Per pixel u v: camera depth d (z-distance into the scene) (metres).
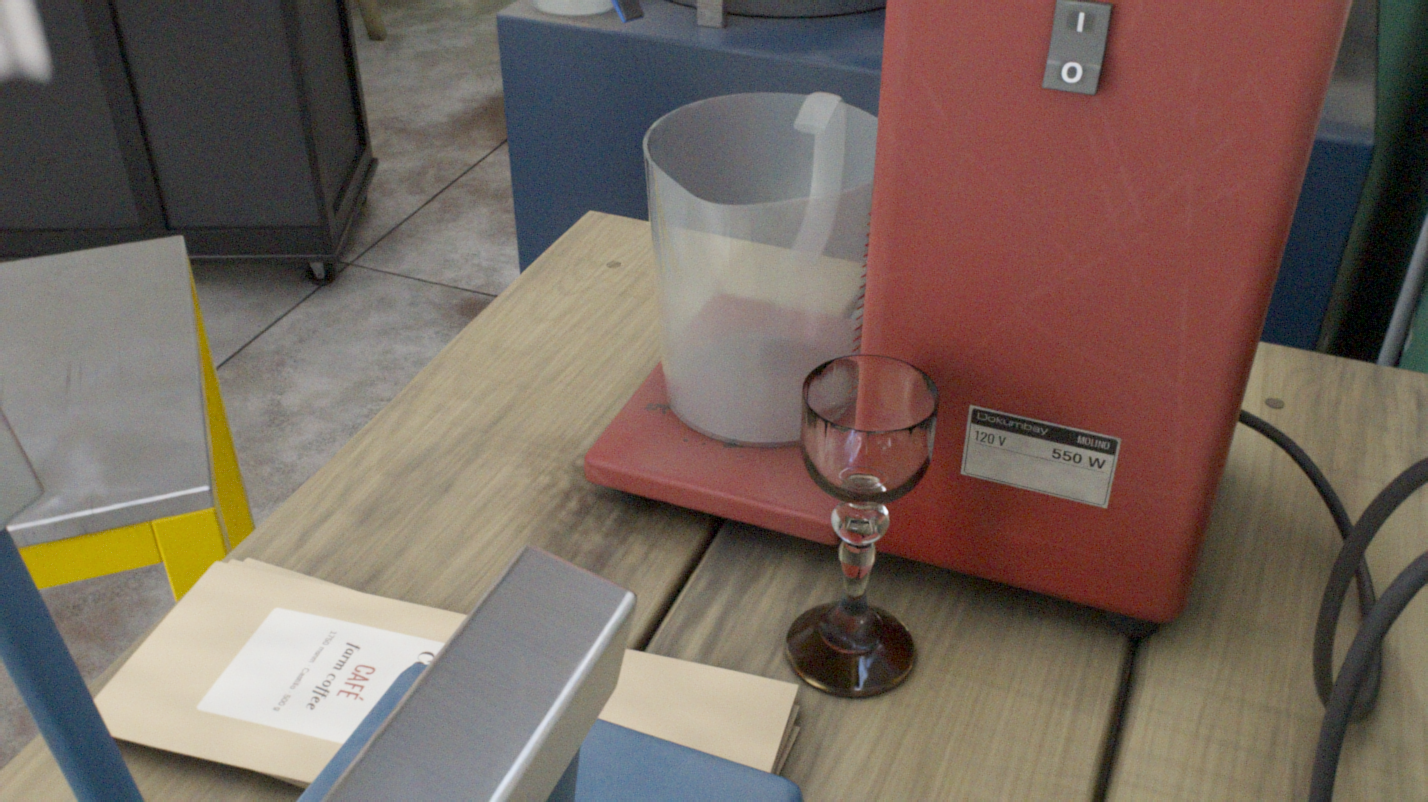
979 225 0.508
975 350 0.538
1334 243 1.316
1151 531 0.552
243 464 1.999
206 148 2.244
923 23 0.475
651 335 0.795
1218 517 0.663
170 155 2.249
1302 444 0.711
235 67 2.166
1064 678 0.576
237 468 1.142
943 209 0.510
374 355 2.237
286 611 0.591
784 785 0.406
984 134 0.488
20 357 0.912
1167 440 0.527
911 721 0.557
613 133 1.559
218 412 1.107
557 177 1.621
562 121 1.576
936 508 0.587
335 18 2.430
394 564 0.632
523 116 1.593
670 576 0.626
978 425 0.556
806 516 0.619
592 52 1.512
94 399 0.872
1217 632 0.599
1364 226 1.877
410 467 0.692
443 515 0.661
